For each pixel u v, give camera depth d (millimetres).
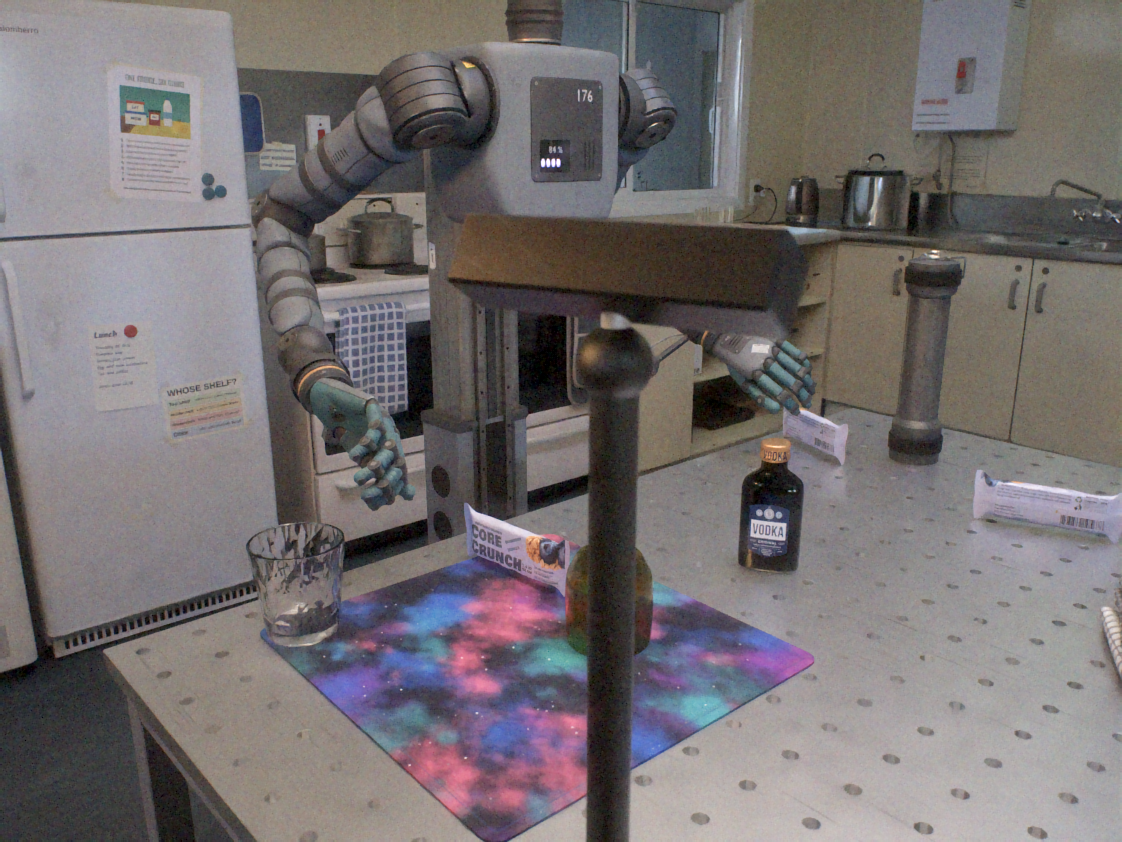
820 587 954
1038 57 3916
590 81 1186
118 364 2269
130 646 841
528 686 774
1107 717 733
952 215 4316
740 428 4137
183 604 2574
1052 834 607
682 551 1041
